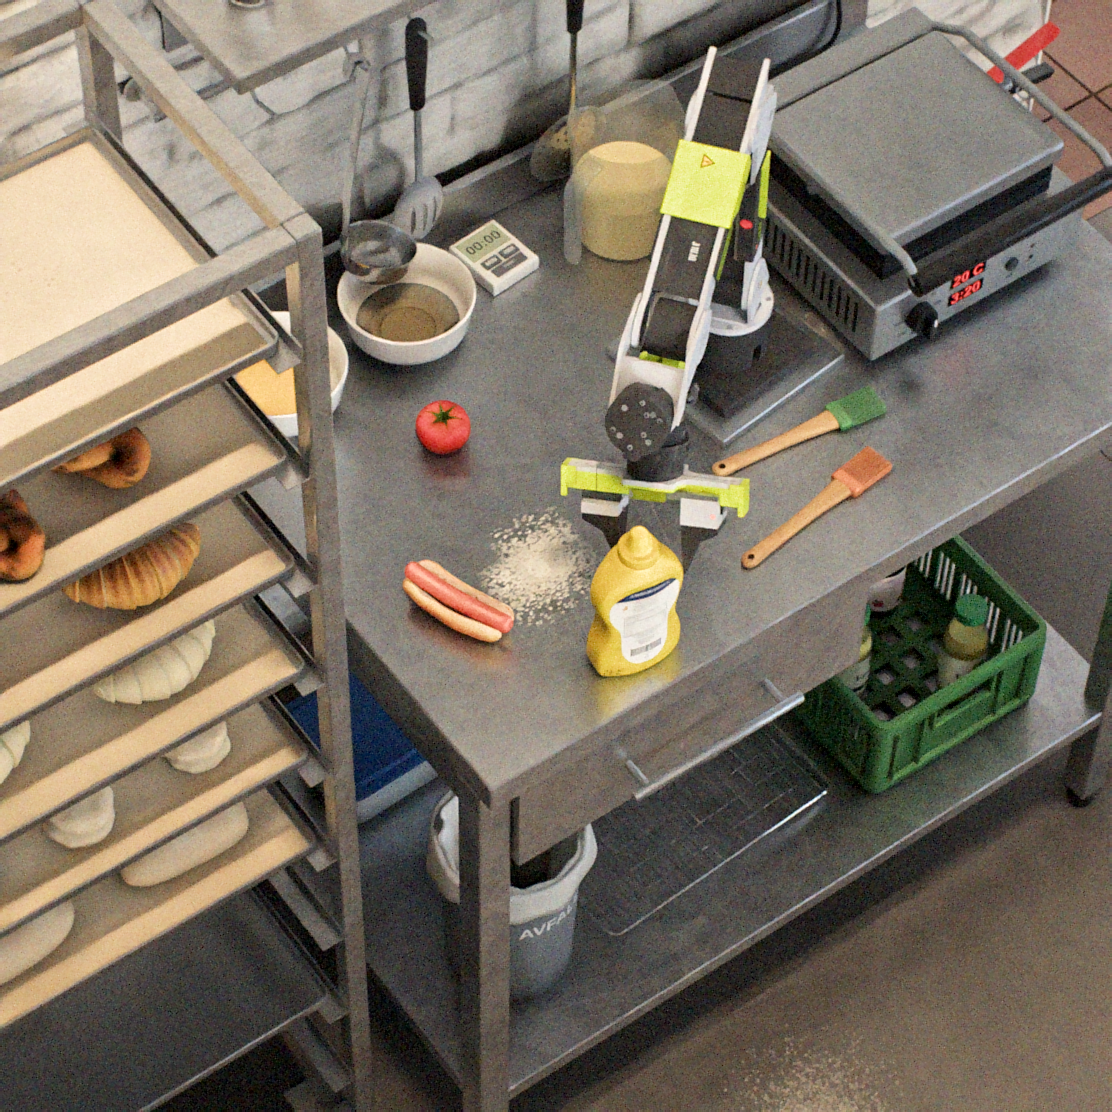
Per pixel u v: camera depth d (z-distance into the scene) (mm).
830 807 3994
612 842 3959
